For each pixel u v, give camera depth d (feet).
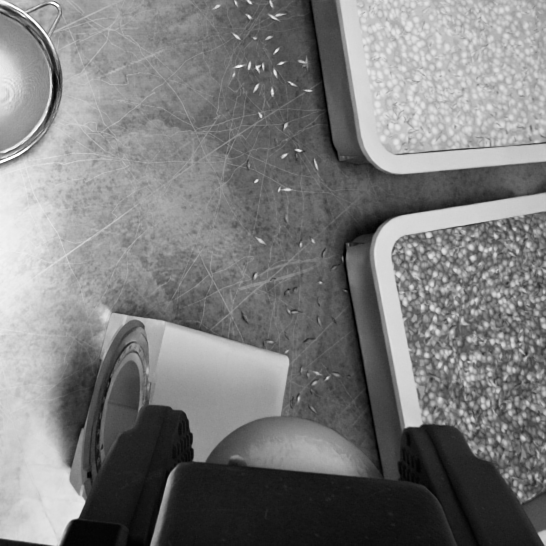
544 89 1.175
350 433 1.017
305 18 1.129
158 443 0.408
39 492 0.861
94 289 0.931
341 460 0.421
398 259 1.018
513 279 1.081
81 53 0.989
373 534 0.197
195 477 0.231
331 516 0.206
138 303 0.948
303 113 1.094
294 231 1.049
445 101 1.096
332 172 1.091
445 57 1.121
